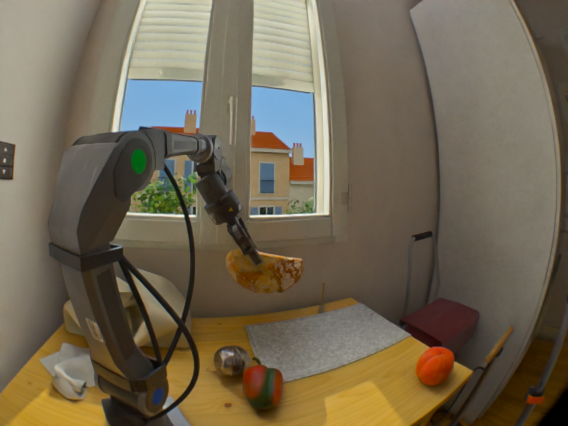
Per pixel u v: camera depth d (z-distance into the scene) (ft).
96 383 0.491
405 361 1.031
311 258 2.301
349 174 2.491
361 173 2.532
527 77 1.270
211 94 2.066
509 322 1.123
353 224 2.452
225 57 2.089
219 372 1.089
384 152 2.647
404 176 2.703
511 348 0.890
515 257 1.378
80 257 0.453
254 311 2.110
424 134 2.885
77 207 0.488
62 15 1.372
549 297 0.756
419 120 2.884
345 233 2.252
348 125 2.548
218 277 2.070
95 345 0.489
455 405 1.145
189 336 0.606
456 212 2.442
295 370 1.169
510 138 1.633
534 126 1.268
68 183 0.531
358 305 2.017
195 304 1.988
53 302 1.345
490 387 0.817
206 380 1.058
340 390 0.920
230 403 0.866
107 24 2.010
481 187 2.067
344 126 2.359
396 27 3.016
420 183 2.776
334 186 2.265
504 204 1.686
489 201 1.920
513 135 1.586
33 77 1.211
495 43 1.634
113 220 0.568
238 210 1.544
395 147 2.703
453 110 2.534
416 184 2.753
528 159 1.372
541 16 1.545
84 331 0.494
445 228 2.599
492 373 0.942
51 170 1.618
